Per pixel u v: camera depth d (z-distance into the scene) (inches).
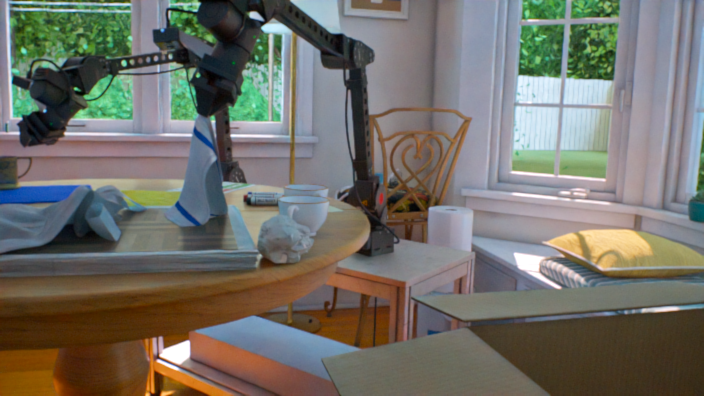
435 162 114.65
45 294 27.01
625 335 26.49
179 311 31.78
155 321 31.16
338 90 111.30
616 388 26.82
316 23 47.81
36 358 89.79
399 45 112.68
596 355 26.26
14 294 26.84
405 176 116.87
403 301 54.41
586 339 25.99
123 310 30.32
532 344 25.33
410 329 55.67
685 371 27.75
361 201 61.71
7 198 50.83
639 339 26.74
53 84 52.18
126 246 32.60
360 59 54.05
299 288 38.26
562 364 25.88
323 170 112.93
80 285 28.49
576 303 27.45
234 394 69.68
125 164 104.59
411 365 21.42
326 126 111.80
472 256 65.08
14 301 26.42
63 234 34.95
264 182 110.71
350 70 57.53
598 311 25.95
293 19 44.36
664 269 69.09
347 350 72.21
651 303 27.15
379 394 19.72
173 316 31.64
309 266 34.74
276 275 32.72
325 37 51.26
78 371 45.08
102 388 45.18
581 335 25.89
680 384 27.80
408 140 115.90
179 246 32.98
